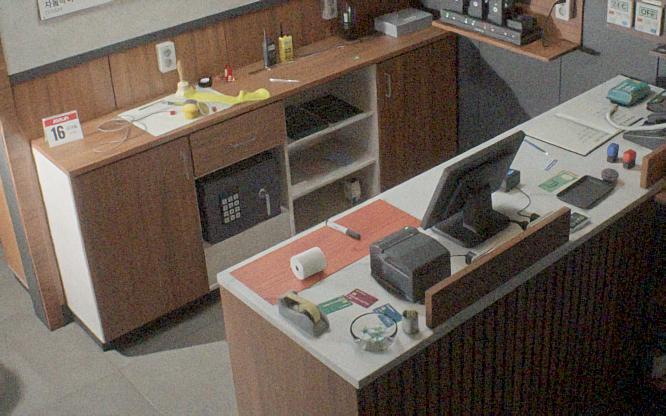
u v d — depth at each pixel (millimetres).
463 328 2450
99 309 3521
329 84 4526
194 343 3719
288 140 4056
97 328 3600
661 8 3578
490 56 4426
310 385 2380
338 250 2699
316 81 3969
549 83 4187
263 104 3802
